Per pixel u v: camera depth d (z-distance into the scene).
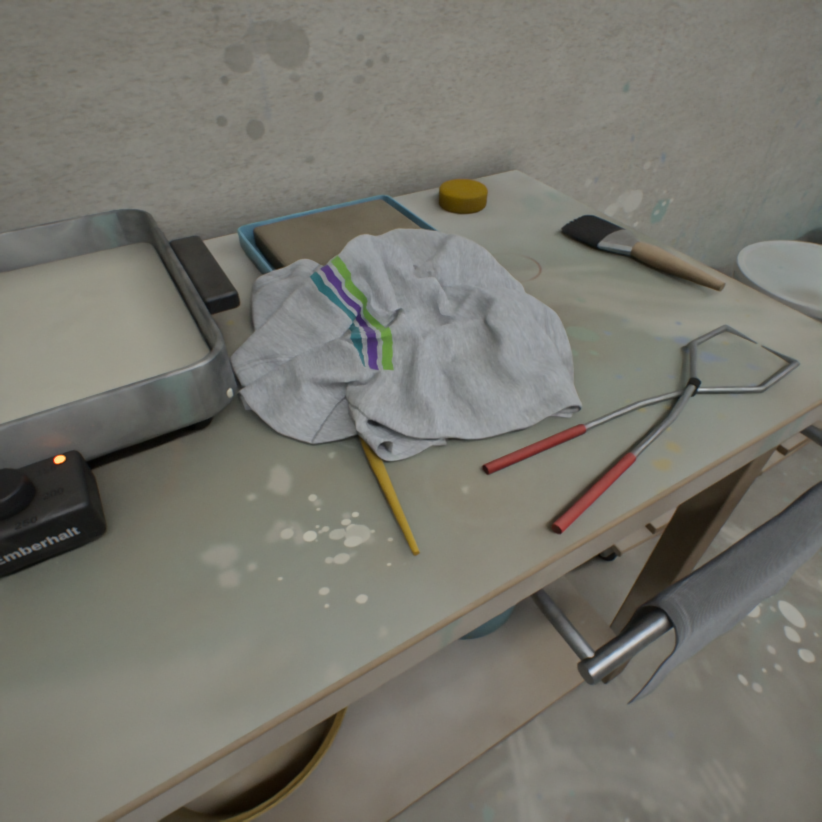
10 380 0.403
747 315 0.549
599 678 0.358
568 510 0.358
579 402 0.429
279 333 0.485
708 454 0.411
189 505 0.373
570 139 0.872
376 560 0.344
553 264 0.622
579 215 0.718
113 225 0.545
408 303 0.525
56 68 0.505
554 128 0.843
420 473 0.396
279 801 0.642
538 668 0.872
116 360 0.422
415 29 0.649
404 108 0.700
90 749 0.266
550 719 0.965
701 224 1.212
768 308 0.559
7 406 0.383
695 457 0.409
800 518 0.440
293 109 0.632
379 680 0.314
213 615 0.317
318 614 0.317
